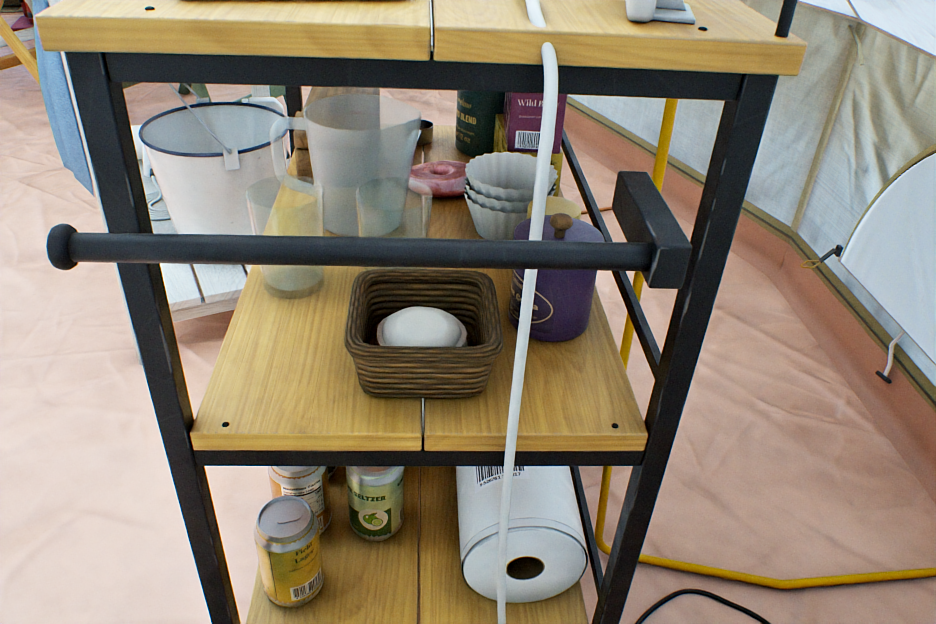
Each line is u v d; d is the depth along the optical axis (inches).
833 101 57.65
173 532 40.39
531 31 16.08
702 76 17.24
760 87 17.33
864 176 54.34
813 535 42.33
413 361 23.12
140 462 44.47
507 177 35.15
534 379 25.86
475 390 24.46
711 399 51.95
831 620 37.74
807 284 61.62
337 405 24.26
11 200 71.71
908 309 48.50
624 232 17.69
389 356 22.94
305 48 16.04
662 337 57.87
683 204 76.19
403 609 31.65
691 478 45.63
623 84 17.27
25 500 41.61
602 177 82.78
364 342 23.29
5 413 47.25
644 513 26.04
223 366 25.62
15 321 55.47
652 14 16.91
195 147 57.44
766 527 42.68
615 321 59.33
